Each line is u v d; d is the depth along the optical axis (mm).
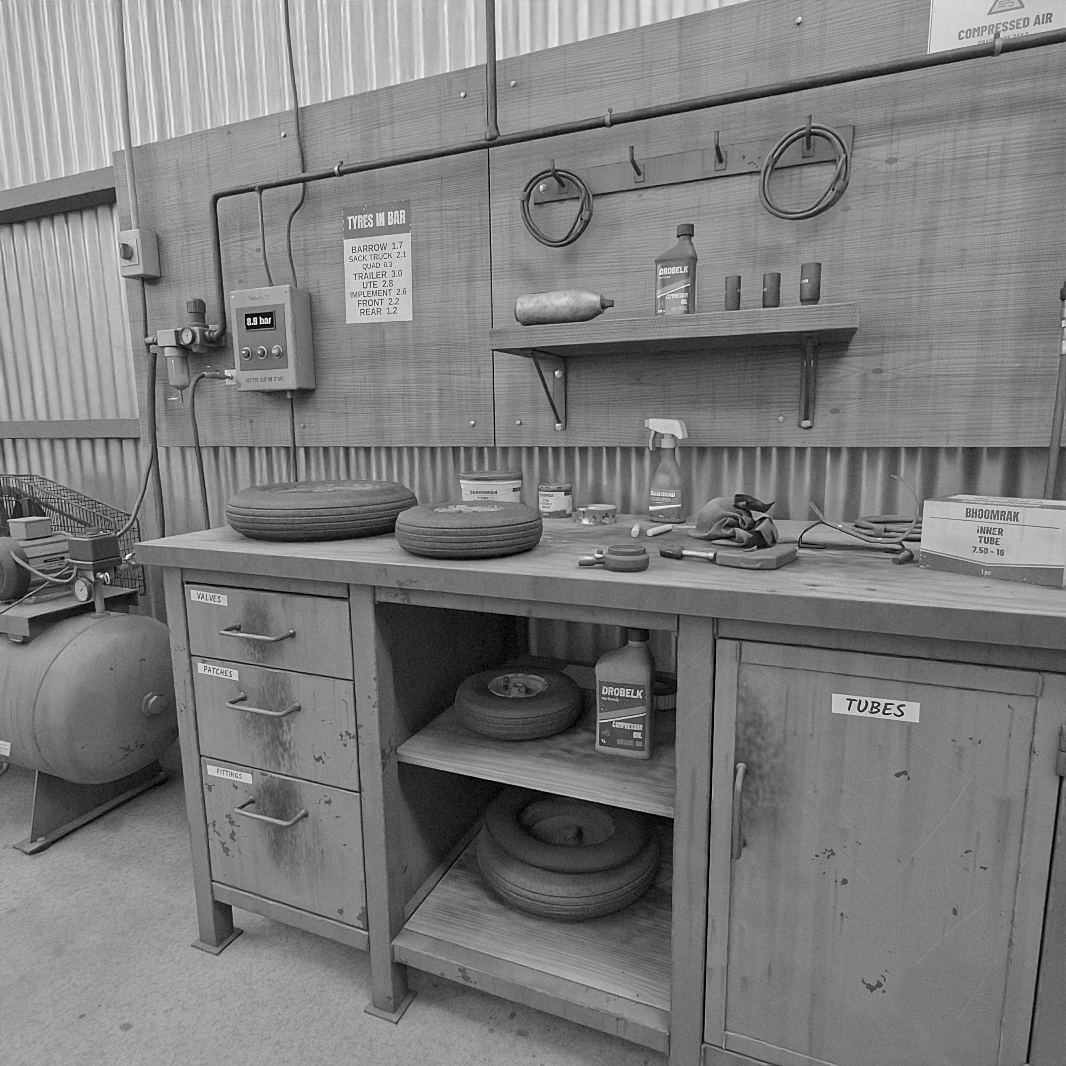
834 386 1408
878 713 862
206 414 2079
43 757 1660
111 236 2300
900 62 1229
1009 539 897
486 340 1689
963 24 1238
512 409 1690
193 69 2060
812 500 1571
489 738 1287
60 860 1732
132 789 2024
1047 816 805
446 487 1944
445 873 1429
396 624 1251
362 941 1261
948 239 1295
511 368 1675
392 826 1221
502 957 1194
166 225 2027
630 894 1281
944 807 849
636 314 1540
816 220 1375
